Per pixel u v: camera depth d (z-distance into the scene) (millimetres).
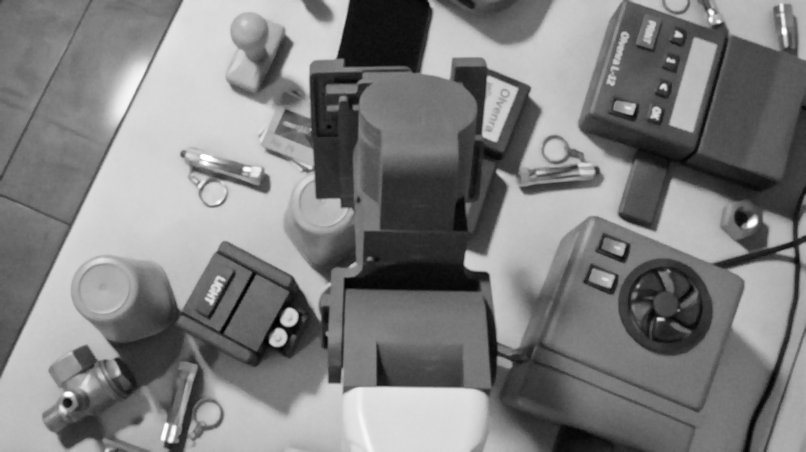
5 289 1564
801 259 831
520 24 857
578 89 849
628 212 821
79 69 1635
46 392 782
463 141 465
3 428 775
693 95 805
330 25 849
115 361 760
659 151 824
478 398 434
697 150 802
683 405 702
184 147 823
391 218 465
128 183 815
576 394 698
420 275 489
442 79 492
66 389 758
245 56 822
